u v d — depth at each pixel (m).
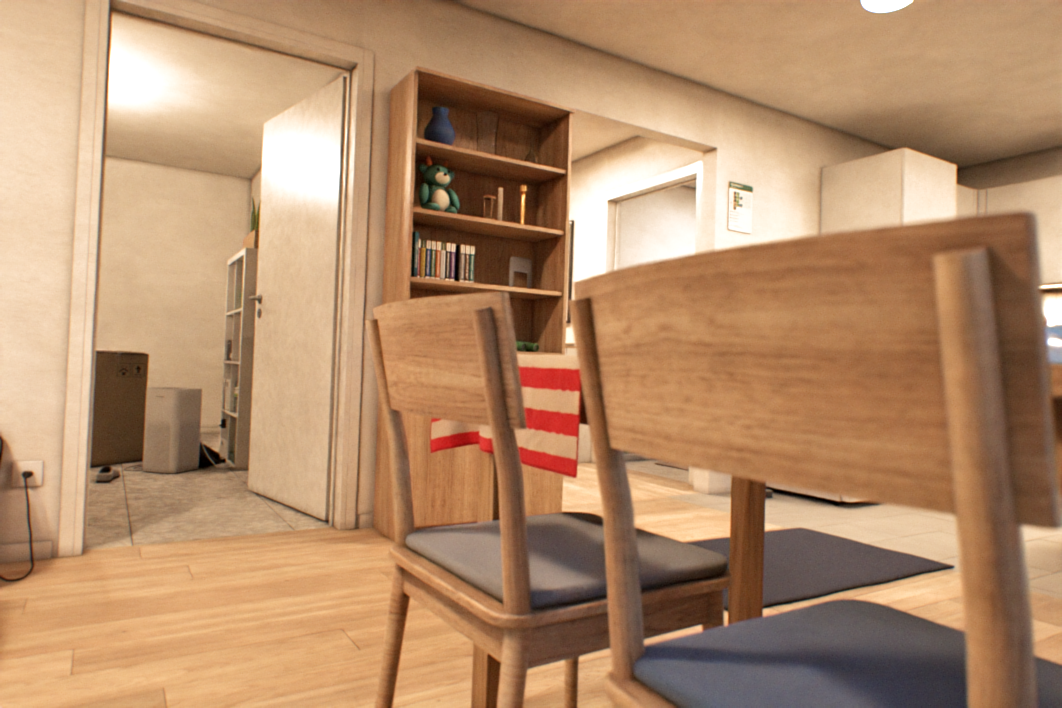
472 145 3.287
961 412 0.357
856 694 0.601
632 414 0.599
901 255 0.379
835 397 0.419
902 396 0.390
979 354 0.348
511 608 0.827
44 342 2.442
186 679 1.565
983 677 0.371
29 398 2.419
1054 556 2.941
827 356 0.419
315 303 3.274
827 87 4.113
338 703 1.477
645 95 3.906
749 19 3.353
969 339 0.348
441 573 0.980
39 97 2.437
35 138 2.431
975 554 0.364
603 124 3.871
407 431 2.805
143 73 4.244
